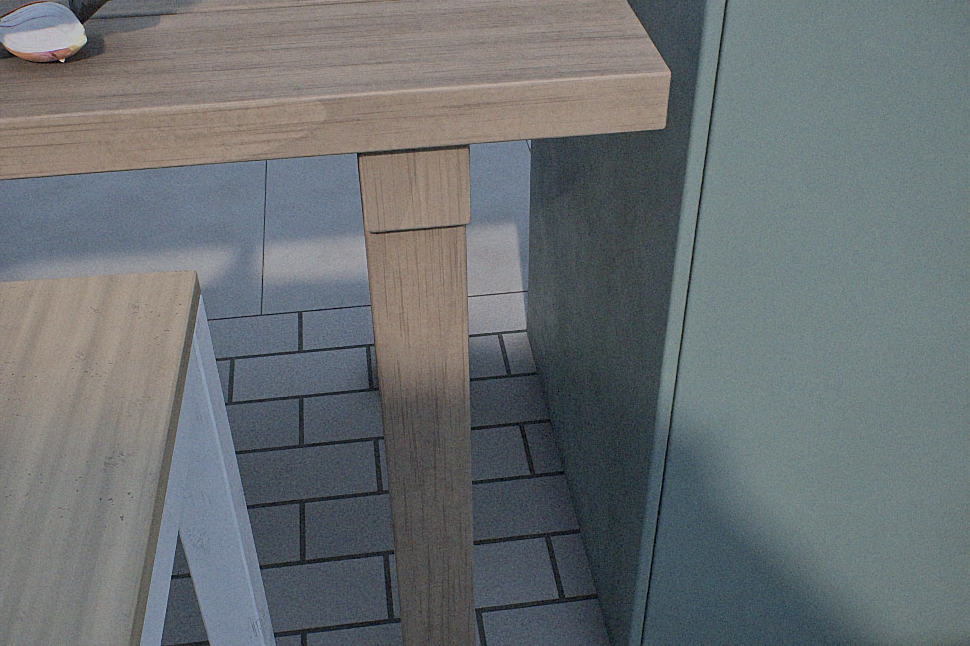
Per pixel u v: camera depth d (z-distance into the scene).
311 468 1.449
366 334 1.668
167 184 2.016
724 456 0.971
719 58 0.731
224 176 2.036
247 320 1.698
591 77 0.649
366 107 0.640
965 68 0.759
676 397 0.919
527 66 0.660
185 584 1.302
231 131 0.638
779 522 1.038
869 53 0.741
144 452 0.480
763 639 1.155
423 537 0.952
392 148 0.659
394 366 0.828
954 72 0.760
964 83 0.766
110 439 0.487
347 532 1.363
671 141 0.809
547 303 1.442
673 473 0.975
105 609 0.415
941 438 0.996
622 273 1.003
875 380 0.937
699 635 1.135
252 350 1.641
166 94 0.635
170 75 0.655
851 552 1.083
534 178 1.453
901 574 1.117
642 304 0.940
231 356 1.630
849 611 1.145
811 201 0.811
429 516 0.936
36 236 1.886
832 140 0.780
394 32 0.700
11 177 0.637
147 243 1.866
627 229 0.969
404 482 0.906
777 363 0.909
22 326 0.551
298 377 1.592
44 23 0.664
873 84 0.757
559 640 1.236
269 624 0.770
